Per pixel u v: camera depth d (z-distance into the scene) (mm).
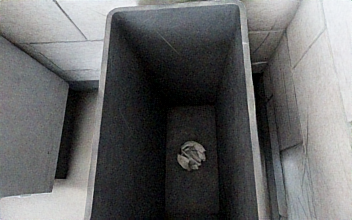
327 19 488
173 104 1083
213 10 529
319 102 527
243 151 490
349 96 423
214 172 997
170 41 635
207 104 1080
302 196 638
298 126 646
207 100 1034
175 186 996
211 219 852
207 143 1035
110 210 486
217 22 565
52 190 956
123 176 560
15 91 783
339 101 452
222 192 882
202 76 823
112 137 508
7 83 755
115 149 521
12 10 652
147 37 620
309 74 571
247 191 461
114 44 540
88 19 679
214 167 1003
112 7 632
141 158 702
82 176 1052
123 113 575
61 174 1022
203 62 735
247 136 450
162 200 952
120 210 536
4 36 765
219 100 914
